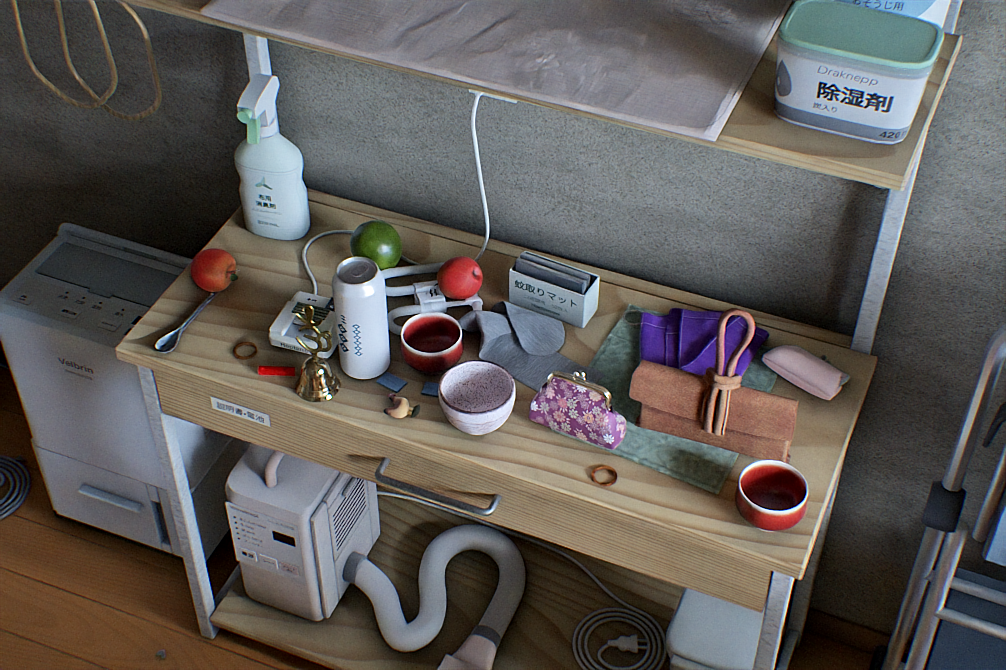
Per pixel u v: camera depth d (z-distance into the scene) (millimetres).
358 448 1971
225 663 2465
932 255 1906
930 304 1958
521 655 2395
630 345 2000
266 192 2109
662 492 1820
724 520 1789
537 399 1872
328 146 2210
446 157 2128
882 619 2415
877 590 2373
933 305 1957
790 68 1487
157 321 2044
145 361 1999
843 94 1479
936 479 2162
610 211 2071
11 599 2562
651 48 1624
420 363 1931
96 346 2253
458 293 2024
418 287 2056
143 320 2045
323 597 2392
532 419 1892
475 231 2203
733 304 2094
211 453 2472
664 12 1676
